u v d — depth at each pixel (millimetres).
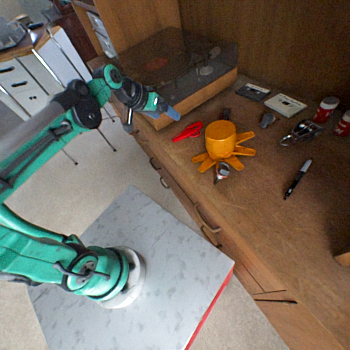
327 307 294
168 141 601
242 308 887
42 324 486
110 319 452
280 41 530
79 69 2122
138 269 458
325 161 429
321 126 487
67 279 301
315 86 518
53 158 1977
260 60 614
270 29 536
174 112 434
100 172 1674
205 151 537
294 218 376
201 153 536
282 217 382
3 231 237
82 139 2052
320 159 435
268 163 462
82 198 1545
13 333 1085
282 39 523
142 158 1644
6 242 242
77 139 2077
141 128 767
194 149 552
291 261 336
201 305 423
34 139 225
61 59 1865
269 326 833
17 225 376
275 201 404
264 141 505
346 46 424
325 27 436
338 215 361
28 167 224
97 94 295
